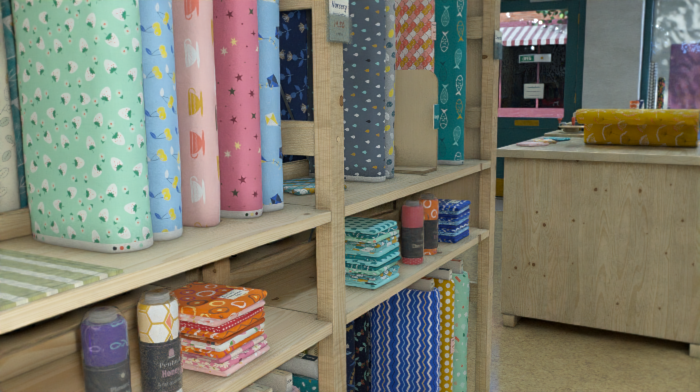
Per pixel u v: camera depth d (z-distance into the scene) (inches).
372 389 74.11
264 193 44.56
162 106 35.49
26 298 26.11
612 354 122.40
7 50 39.66
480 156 75.66
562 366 117.36
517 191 132.82
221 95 41.65
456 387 78.14
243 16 40.61
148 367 34.02
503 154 131.99
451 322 73.66
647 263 122.95
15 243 36.29
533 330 134.80
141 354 34.19
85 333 30.79
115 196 33.38
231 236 37.53
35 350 39.11
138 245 34.27
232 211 42.55
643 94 264.97
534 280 133.74
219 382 37.16
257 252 66.62
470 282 79.09
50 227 35.57
